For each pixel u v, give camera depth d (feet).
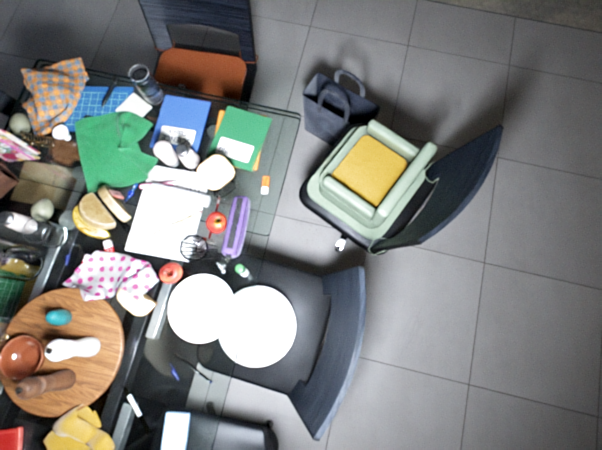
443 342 6.073
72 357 3.597
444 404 5.852
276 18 7.603
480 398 5.868
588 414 5.804
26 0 7.761
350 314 3.603
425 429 5.769
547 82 7.200
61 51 7.457
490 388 5.902
